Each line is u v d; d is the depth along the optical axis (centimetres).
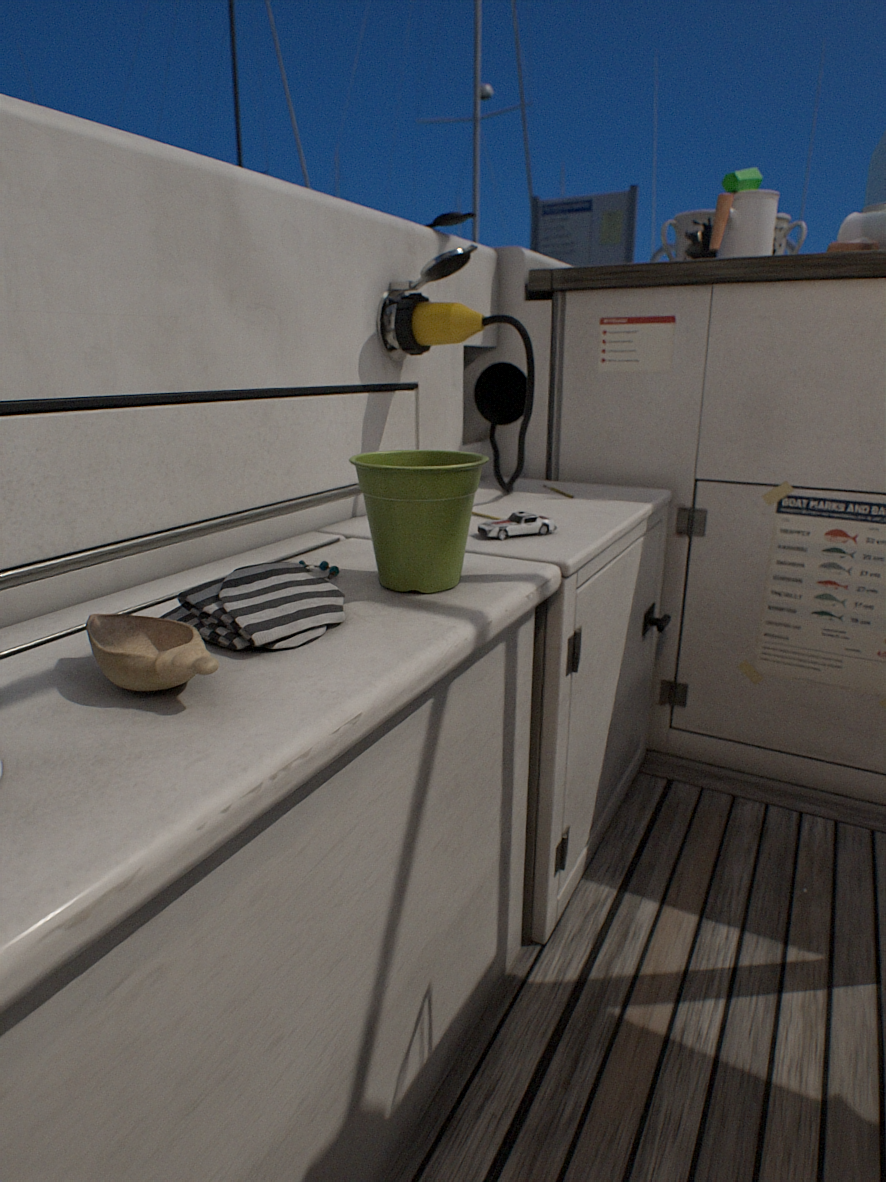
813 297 98.5
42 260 52.4
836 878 95.5
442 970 63.8
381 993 53.8
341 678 44.3
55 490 56.1
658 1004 76.7
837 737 112.6
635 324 111.0
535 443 124.3
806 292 98.8
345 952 48.1
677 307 107.4
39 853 28.1
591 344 115.1
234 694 42.1
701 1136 62.8
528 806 80.6
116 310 58.5
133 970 31.7
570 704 79.7
